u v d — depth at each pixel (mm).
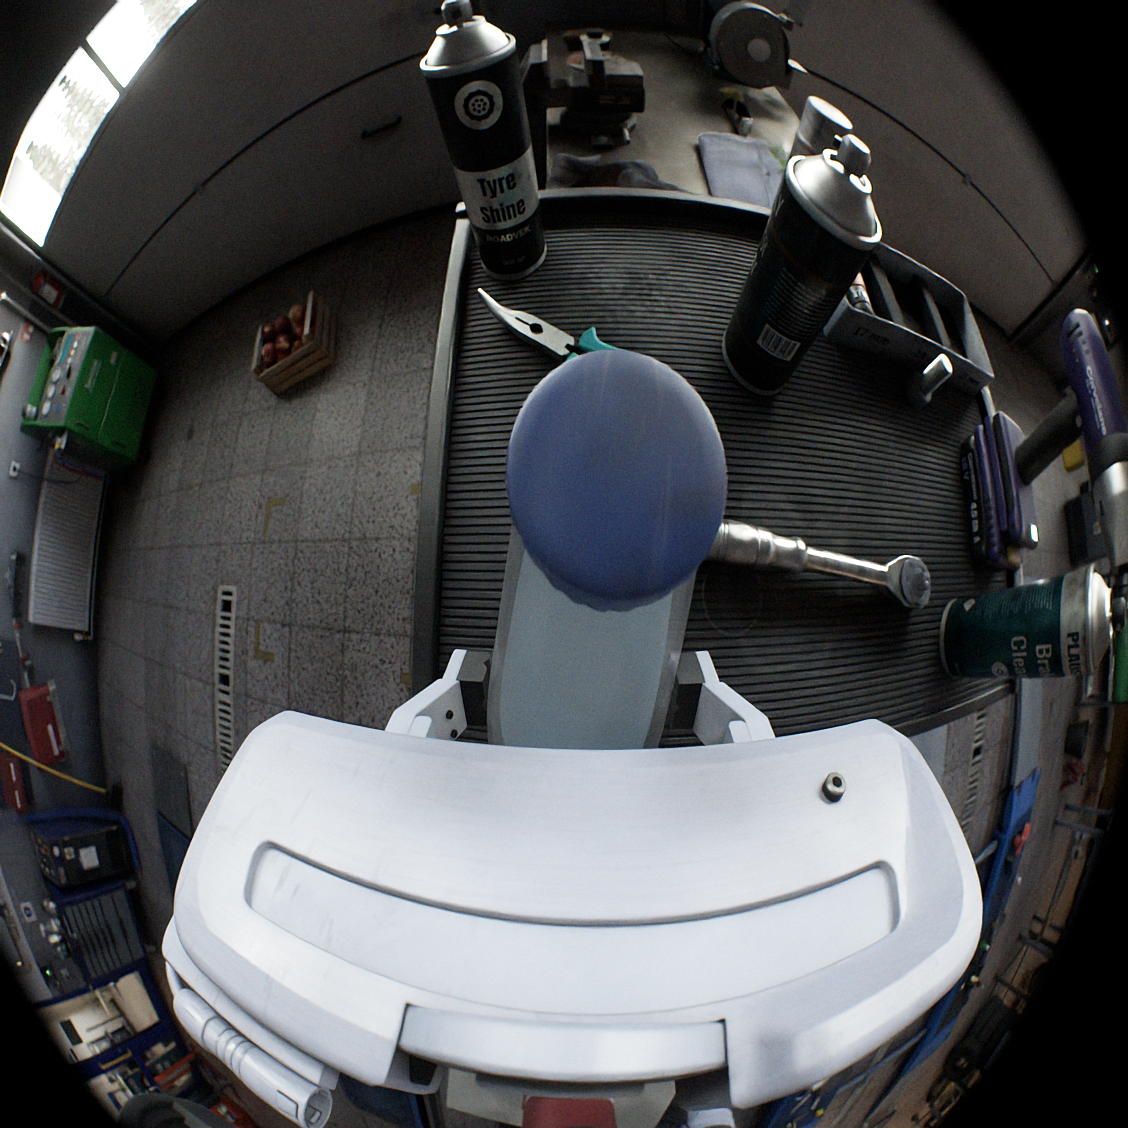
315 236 1586
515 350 317
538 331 313
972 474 213
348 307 1605
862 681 237
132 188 712
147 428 1870
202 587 1532
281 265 1705
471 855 67
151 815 1442
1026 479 138
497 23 742
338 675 1350
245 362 1698
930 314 230
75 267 797
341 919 55
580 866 64
